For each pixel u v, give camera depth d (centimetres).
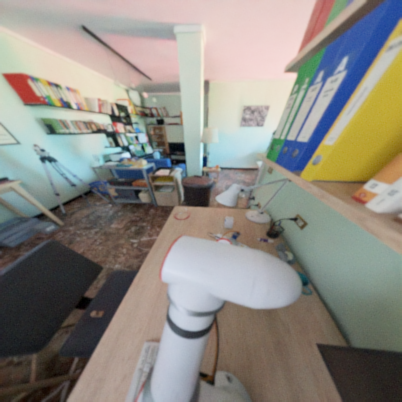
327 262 59.1
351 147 27.5
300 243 77.3
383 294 39.9
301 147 38.2
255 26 158.8
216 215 112.9
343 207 24.1
